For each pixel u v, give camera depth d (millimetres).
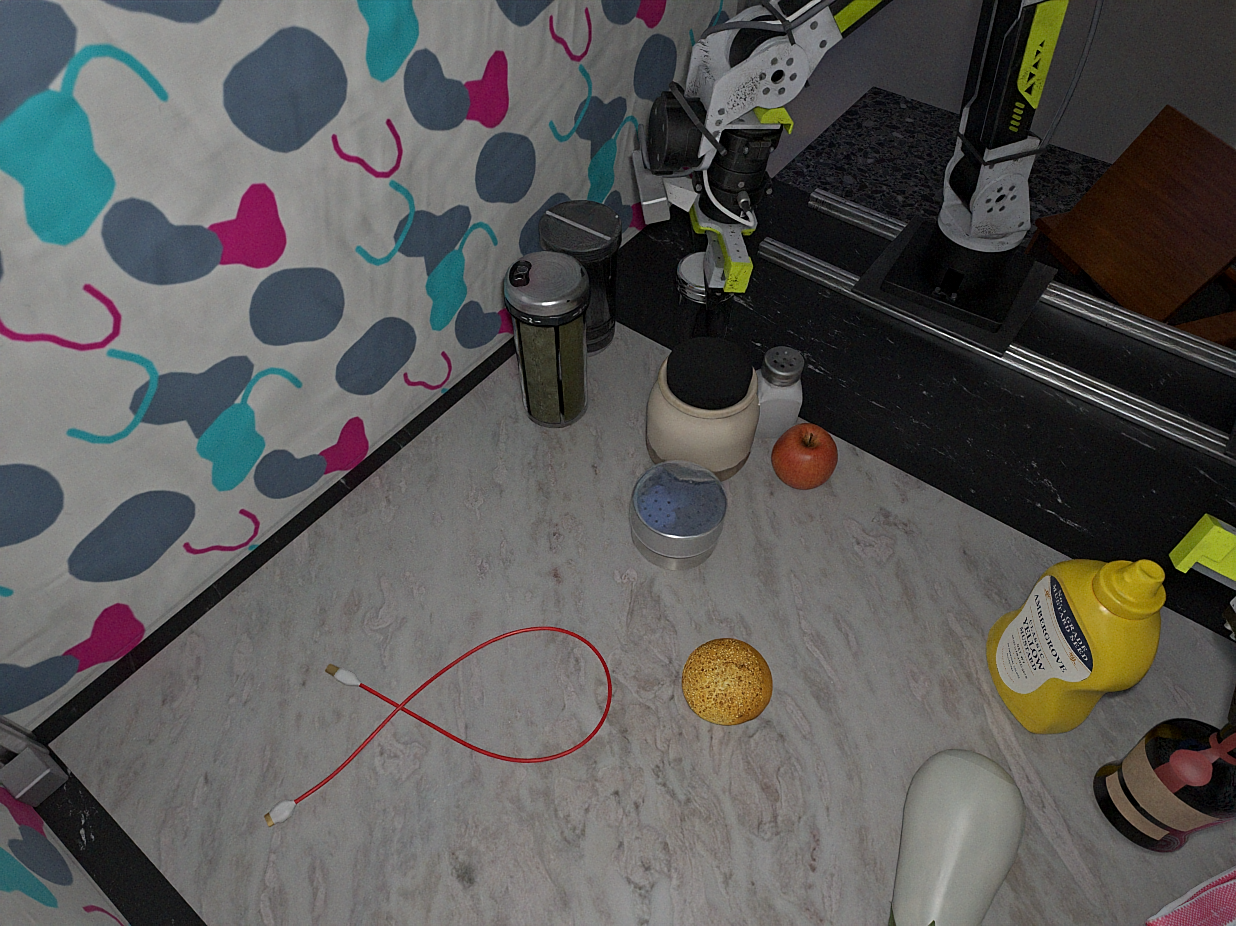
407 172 654
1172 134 1643
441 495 770
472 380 866
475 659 666
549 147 791
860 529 750
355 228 638
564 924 548
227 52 488
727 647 640
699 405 693
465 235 753
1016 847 528
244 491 684
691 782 606
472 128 690
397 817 589
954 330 885
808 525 752
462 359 850
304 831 583
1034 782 610
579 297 693
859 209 1038
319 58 539
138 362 542
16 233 444
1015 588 713
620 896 559
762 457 803
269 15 497
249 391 633
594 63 784
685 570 721
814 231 1038
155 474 599
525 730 629
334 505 762
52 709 634
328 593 703
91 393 526
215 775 607
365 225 645
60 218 458
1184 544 460
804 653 672
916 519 758
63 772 605
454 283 775
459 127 677
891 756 620
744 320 931
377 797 598
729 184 737
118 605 634
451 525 748
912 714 641
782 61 641
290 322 632
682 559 700
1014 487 784
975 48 736
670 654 670
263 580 710
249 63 502
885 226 1017
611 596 704
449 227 729
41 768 585
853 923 551
